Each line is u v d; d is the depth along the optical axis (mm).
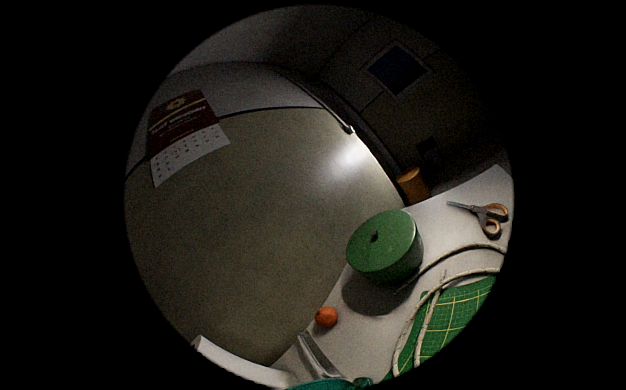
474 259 68
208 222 208
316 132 605
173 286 82
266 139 396
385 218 283
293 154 444
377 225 286
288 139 461
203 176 229
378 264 185
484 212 82
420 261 174
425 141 1167
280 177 374
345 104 1488
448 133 936
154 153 112
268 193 331
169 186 154
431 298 96
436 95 724
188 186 195
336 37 675
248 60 574
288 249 302
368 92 1326
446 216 192
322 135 627
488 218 67
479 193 116
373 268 186
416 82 815
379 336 101
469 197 146
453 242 136
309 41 663
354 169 673
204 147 245
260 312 187
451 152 1045
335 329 167
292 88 727
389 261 172
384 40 504
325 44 793
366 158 868
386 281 185
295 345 154
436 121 977
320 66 1275
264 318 183
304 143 508
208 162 247
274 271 257
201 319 87
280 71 825
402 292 155
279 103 536
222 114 311
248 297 192
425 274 146
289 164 415
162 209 128
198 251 168
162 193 134
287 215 340
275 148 405
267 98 499
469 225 116
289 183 385
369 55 850
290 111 558
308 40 640
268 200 323
